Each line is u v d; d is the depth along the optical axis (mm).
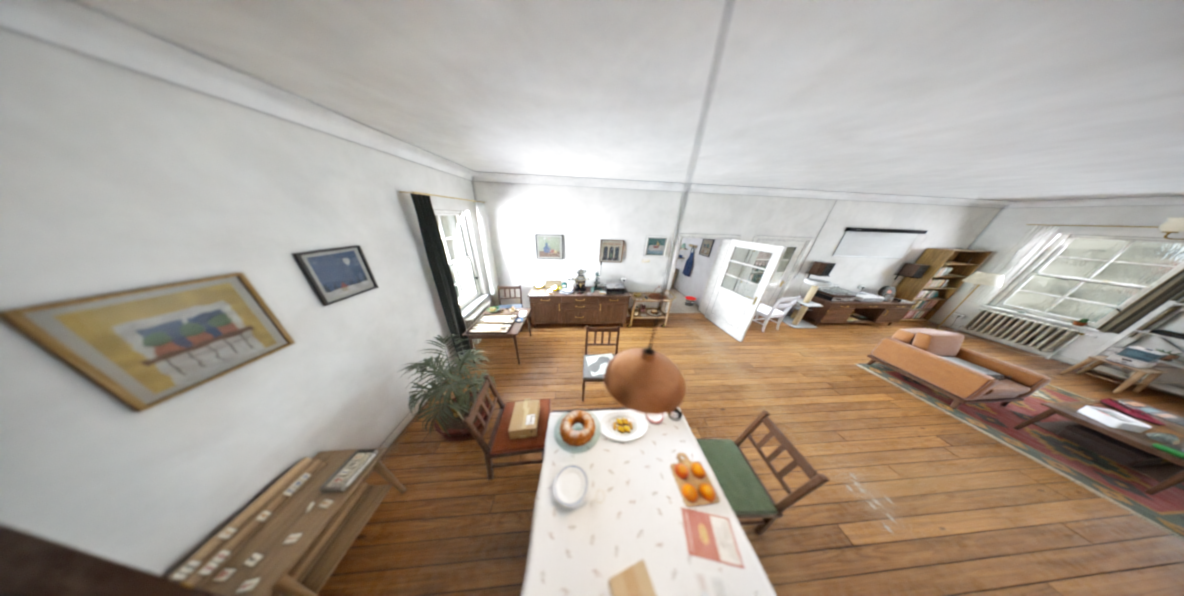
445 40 652
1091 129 1044
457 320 2395
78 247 626
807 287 4103
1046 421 2150
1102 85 737
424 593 1052
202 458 844
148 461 737
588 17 559
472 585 1080
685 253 5337
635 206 3183
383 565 1130
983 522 1387
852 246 3751
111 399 676
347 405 1378
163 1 560
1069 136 1127
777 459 1711
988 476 1649
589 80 817
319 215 1203
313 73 840
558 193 3023
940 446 1864
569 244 3368
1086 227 3047
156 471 752
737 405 2200
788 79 768
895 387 2534
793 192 3218
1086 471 1708
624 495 1004
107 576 497
